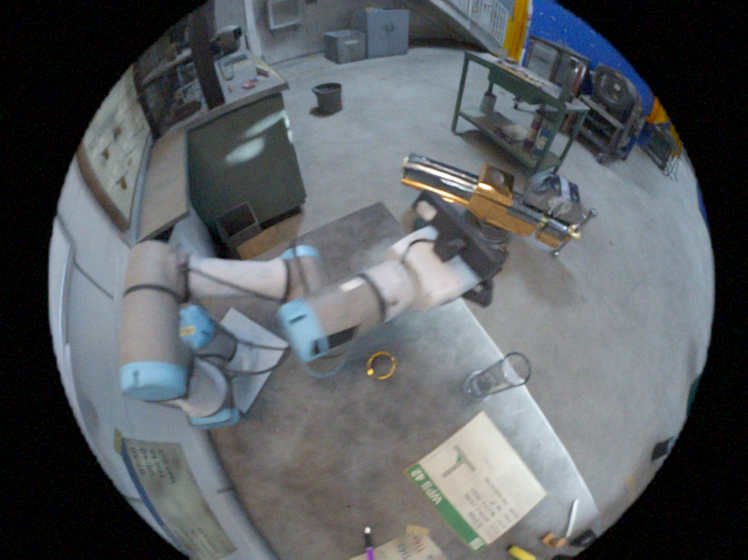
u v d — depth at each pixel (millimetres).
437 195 316
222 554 252
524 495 457
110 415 248
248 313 670
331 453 520
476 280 340
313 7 2941
